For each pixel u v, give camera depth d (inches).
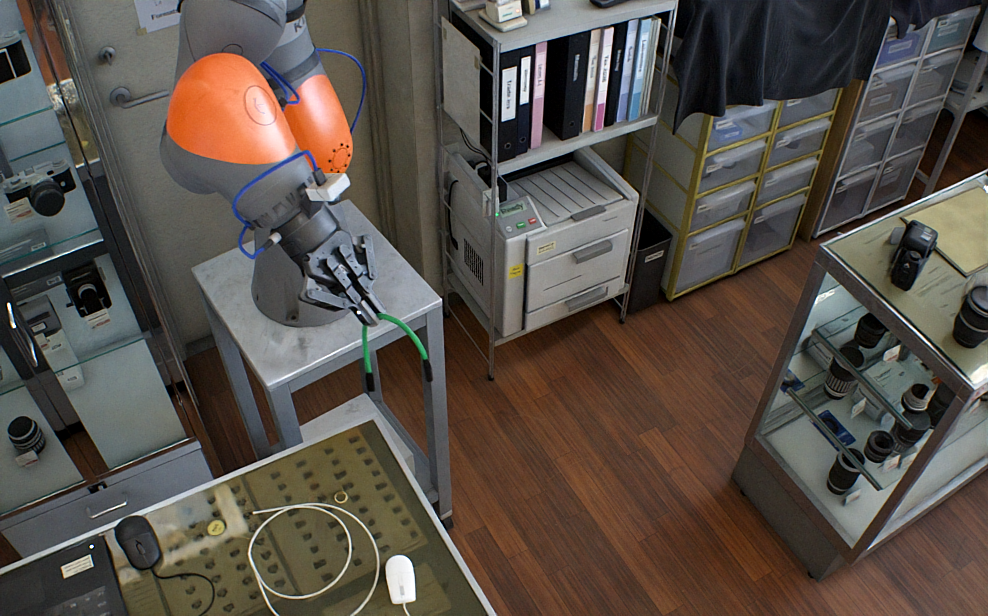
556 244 92.63
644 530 92.20
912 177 125.92
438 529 51.88
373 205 109.30
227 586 49.14
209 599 48.54
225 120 36.24
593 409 103.03
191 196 94.37
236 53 40.45
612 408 103.14
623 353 108.87
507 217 90.17
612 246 96.03
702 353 108.95
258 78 37.75
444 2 81.77
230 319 64.57
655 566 89.32
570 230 92.19
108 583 48.15
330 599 48.78
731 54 85.97
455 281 107.10
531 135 82.31
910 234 64.14
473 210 93.93
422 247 104.05
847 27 92.12
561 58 78.48
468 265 101.75
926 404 68.34
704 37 83.04
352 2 87.92
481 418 102.07
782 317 113.24
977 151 140.71
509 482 96.25
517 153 82.69
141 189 90.32
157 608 48.02
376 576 49.60
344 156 54.87
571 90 80.43
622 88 83.92
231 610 48.13
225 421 101.35
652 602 86.58
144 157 87.88
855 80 102.97
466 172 88.53
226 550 50.71
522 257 92.16
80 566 48.78
